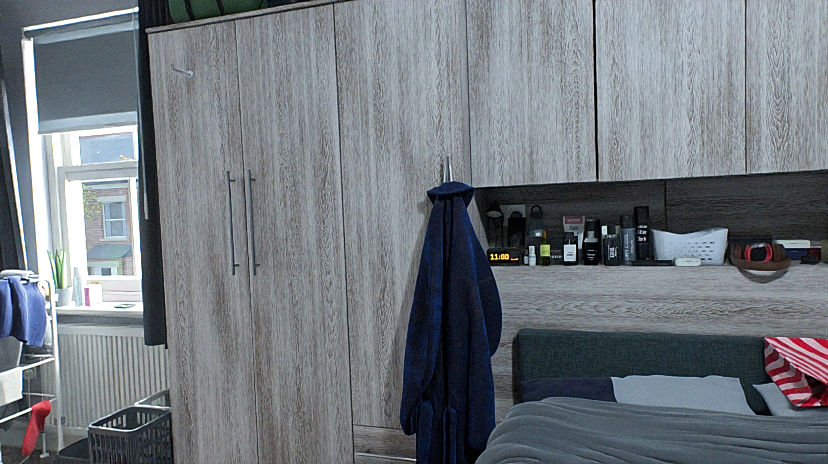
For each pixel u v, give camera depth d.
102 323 2.889
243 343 2.001
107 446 2.014
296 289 1.919
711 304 1.728
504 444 1.426
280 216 1.923
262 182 1.938
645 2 1.637
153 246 2.536
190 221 2.044
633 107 1.663
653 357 1.729
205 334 2.051
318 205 1.874
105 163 2.961
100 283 3.019
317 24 1.837
